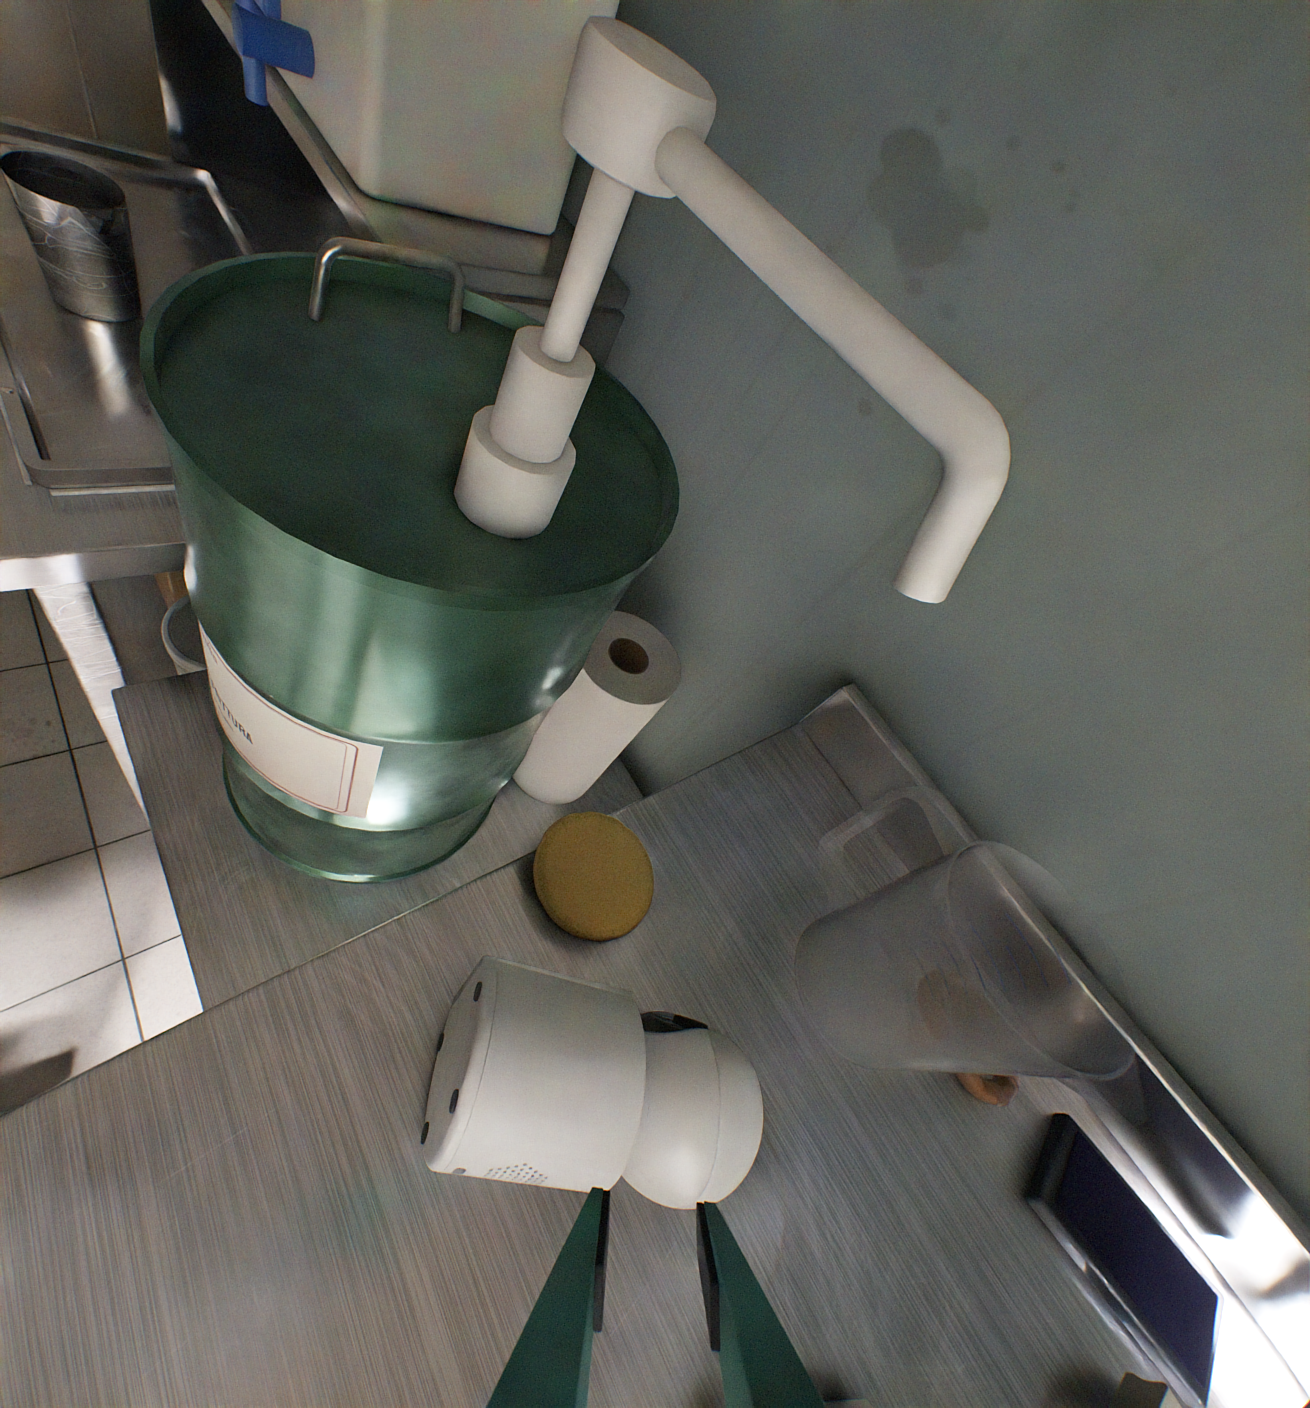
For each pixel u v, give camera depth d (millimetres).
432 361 382
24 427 530
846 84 423
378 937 326
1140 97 324
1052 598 400
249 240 814
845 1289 318
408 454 325
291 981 301
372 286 404
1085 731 405
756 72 467
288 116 529
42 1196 238
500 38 450
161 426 264
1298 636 325
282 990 298
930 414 151
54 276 621
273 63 480
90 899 1000
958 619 448
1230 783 359
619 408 435
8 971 921
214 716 484
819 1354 300
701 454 595
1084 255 351
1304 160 290
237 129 897
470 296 428
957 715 466
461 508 314
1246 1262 389
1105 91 333
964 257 393
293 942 552
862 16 408
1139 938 413
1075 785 417
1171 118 318
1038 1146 403
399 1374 246
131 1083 262
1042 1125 413
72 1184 242
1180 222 323
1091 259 350
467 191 517
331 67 469
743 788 479
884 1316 319
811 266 166
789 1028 384
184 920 531
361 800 446
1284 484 316
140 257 738
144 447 586
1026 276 372
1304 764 336
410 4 413
